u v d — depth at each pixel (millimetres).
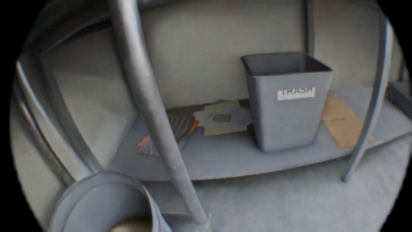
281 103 574
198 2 866
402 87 777
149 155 815
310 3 766
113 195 411
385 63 347
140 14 894
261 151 728
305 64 712
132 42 214
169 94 1193
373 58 936
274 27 928
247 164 683
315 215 594
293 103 573
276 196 734
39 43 338
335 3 776
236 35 971
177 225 501
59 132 517
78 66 647
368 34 840
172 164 336
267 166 654
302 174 799
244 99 1120
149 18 912
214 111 1052
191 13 903
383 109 756
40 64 376
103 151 800
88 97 725
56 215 261
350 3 747
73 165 568
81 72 671
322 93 544
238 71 1095
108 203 414
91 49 738
